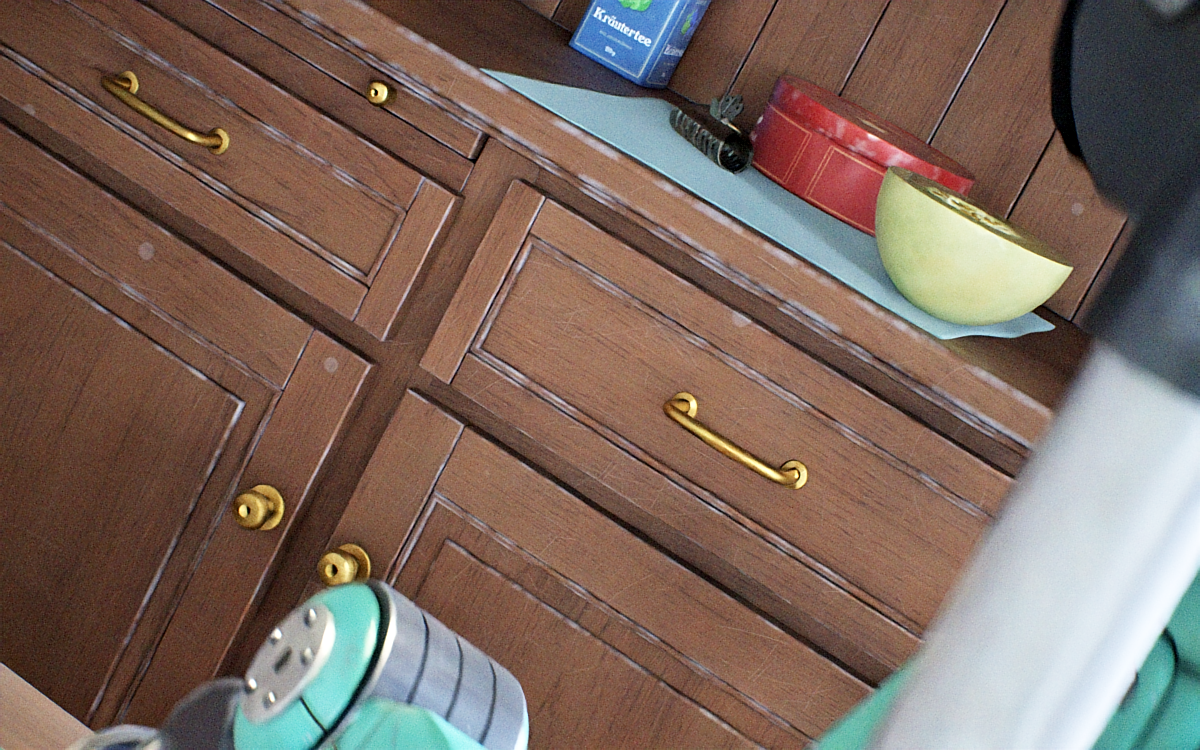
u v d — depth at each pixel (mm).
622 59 2326
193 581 2058
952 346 1829
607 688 1929
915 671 205
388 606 452
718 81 2395
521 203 1941
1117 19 241
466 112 1956
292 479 2021
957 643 201
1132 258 197
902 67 2329
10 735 952
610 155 1901
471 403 1986
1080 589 195
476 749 421
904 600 1847
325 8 1984
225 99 2037
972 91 2306
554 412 1937
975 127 2306
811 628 1889
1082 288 2275
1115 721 246
